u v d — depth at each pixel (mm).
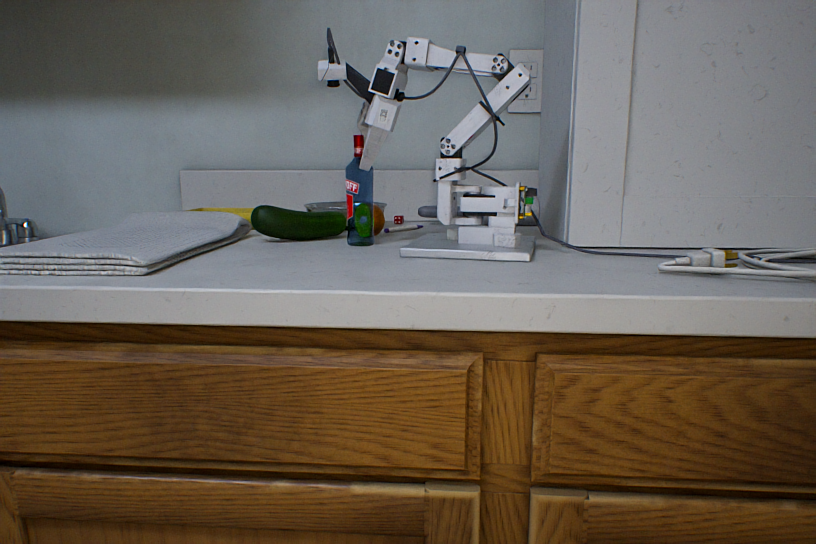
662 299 527
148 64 1155
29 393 607
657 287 561
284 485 605
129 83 1165
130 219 914
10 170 1220
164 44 1145
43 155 1208
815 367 546
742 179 775
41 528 647
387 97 750
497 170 1128
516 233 756
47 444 617
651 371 555
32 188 1224
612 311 533
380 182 1146
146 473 625
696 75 755
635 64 758
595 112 766
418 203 1148
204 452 604
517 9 1081
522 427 593
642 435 563
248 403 590
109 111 1179
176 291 563
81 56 1162
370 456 590
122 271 619
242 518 616
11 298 578
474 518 594
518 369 582
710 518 574
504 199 752
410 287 563
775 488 573
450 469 593
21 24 1159
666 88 761
